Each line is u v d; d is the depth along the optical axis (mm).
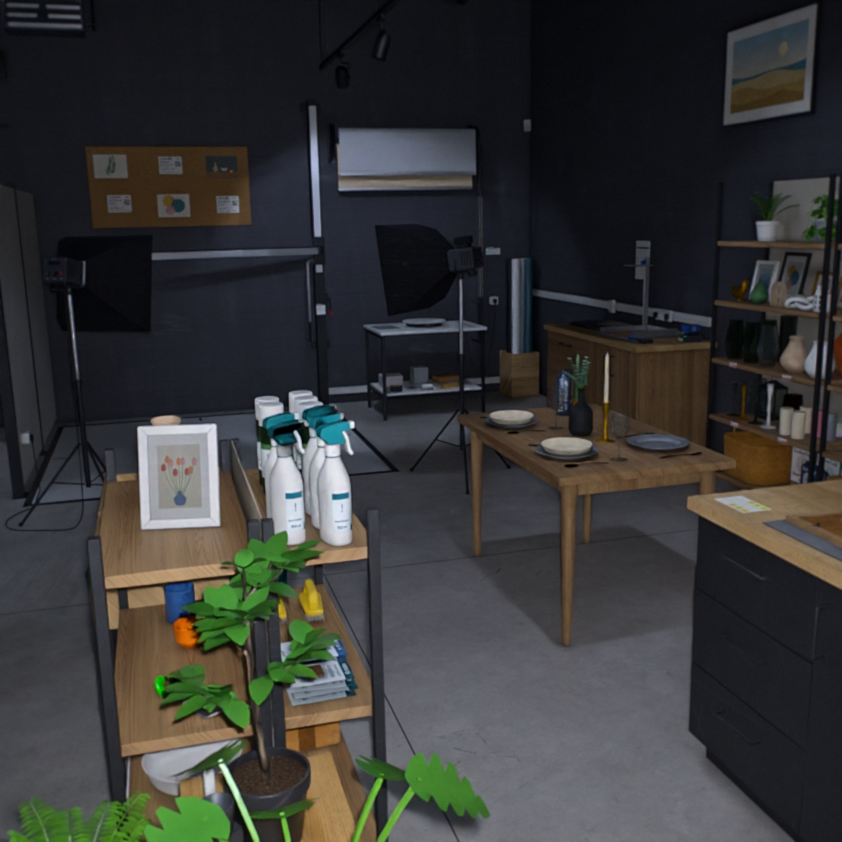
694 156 6480
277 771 1605
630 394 6381
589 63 7871
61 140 8026
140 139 8200
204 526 2166
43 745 3204
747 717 2702
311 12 8383
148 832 1022
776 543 2468
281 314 8856
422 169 8686
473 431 4588
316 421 2078
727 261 6204
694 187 6509
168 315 8569
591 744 3145
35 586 4629
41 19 7318
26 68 7841
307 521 2199
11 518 5725
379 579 2016
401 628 4070
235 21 8221
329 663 2211
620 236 7586
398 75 8710
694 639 2948
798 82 5382
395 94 8737
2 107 7850
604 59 7614
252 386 8918
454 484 6274
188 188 8381
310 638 1521
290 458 2029
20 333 6645
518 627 4057
